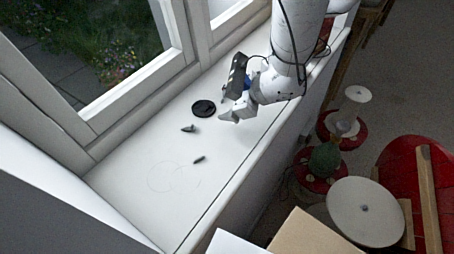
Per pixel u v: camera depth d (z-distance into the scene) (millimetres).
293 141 1133
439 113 1719
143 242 334
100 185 527
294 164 1190
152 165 553
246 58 531
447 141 1564
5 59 354
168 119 644
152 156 569
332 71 1212
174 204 490
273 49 389
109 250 260
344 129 870
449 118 1685
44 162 312
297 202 1356
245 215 919
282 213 1321
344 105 1166
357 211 877
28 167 198
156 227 462
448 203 683
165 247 438
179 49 667
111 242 256
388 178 1061
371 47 2289
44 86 410
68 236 201
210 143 585
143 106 612
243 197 735
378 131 1645
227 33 807
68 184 290
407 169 908
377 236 820
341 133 892
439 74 1986
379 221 851
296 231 397
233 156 557
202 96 695
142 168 549
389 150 1074
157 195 504
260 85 503
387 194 912
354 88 1118
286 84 468
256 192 894
